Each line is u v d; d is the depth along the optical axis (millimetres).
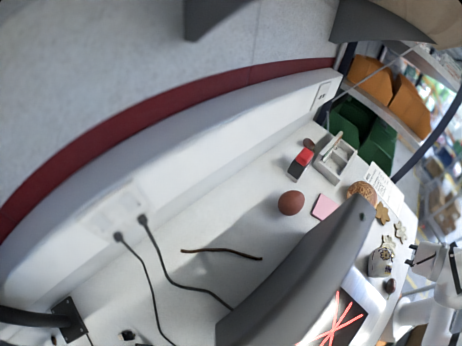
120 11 90
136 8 98
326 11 254
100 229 179
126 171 175
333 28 314
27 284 105
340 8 253
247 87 294
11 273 77
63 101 112
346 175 517
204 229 392
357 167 544
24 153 98
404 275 320
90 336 208
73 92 115
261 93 285
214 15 112
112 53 120
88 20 75
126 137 205
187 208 417
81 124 144
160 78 182
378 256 311
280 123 364
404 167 468
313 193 467
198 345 249
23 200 117
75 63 97
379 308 248
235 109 249
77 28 73
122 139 202
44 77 79
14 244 98
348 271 168
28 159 106
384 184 512
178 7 124
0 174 75
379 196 480
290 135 595
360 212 213
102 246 208
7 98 52
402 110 425
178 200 364
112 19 92
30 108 83
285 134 552
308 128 633
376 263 307
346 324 239
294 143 574
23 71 54
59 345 155
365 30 250
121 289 293
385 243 376
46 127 110
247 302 260
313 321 137
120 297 282
